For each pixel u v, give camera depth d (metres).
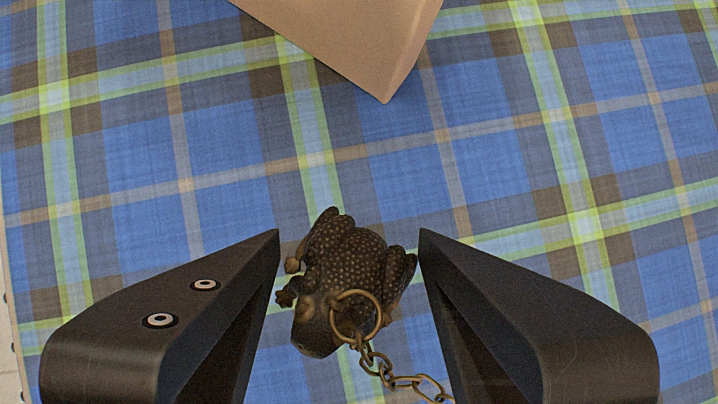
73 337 0.071
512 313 0.084
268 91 0.257
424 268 0.139
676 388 0.246
